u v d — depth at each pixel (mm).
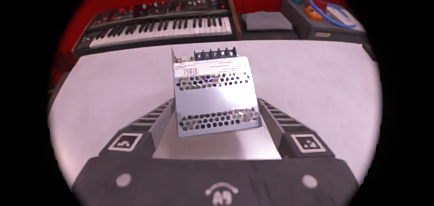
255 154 181
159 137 112
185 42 649
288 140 89
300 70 266
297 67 271
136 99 236
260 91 239
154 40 628
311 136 90
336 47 312
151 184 54
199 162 65
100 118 216
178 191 52
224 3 739
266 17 753
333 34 703
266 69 268
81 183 52
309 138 89
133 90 247
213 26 713
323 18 721
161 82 256
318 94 232
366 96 228
